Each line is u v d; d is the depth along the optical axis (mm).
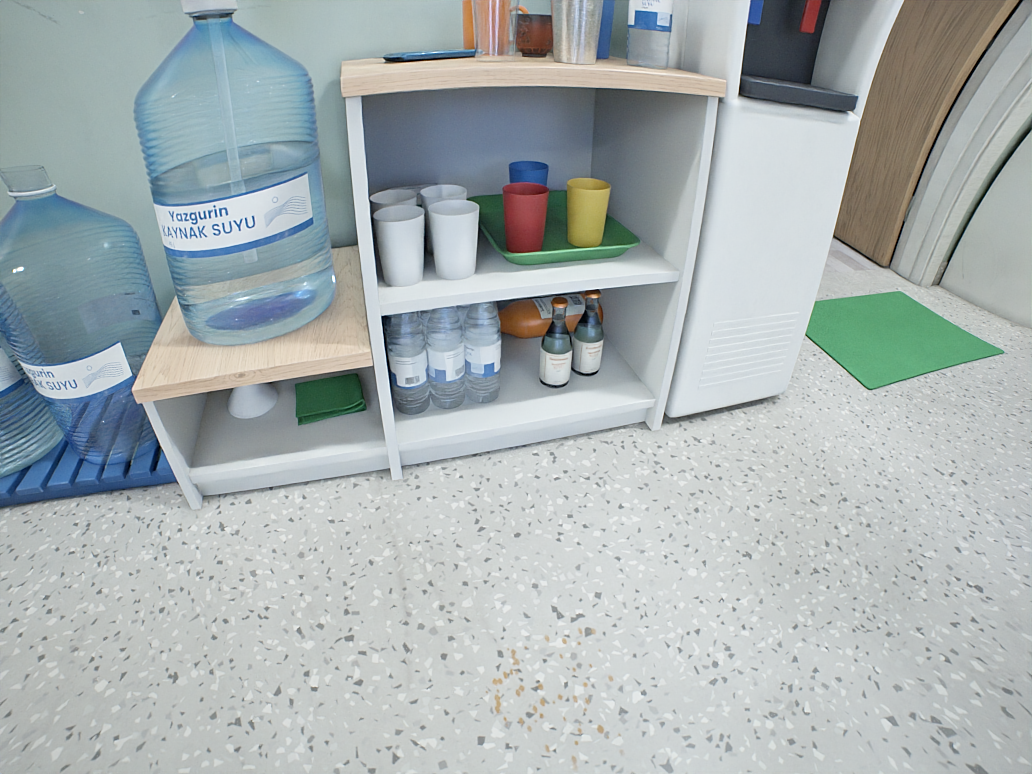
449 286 776
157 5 718
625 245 833
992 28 1297
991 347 1283
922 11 1421
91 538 758
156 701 561
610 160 993
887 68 1538
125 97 775
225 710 563
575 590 739
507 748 553
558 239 917
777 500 863
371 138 938
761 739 541
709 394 1002
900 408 1062
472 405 963
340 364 746
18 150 772
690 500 872
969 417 1032
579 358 1013
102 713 546
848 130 746
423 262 786
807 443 977
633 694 606
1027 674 596
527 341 1132
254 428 903
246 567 748
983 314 1470
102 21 711
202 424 907
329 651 650
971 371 1190
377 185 993
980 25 1305
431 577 756
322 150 946
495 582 751
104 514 802
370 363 759
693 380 967
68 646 609
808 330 1321
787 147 739
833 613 674
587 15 608
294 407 952
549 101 982
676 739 552
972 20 1319
